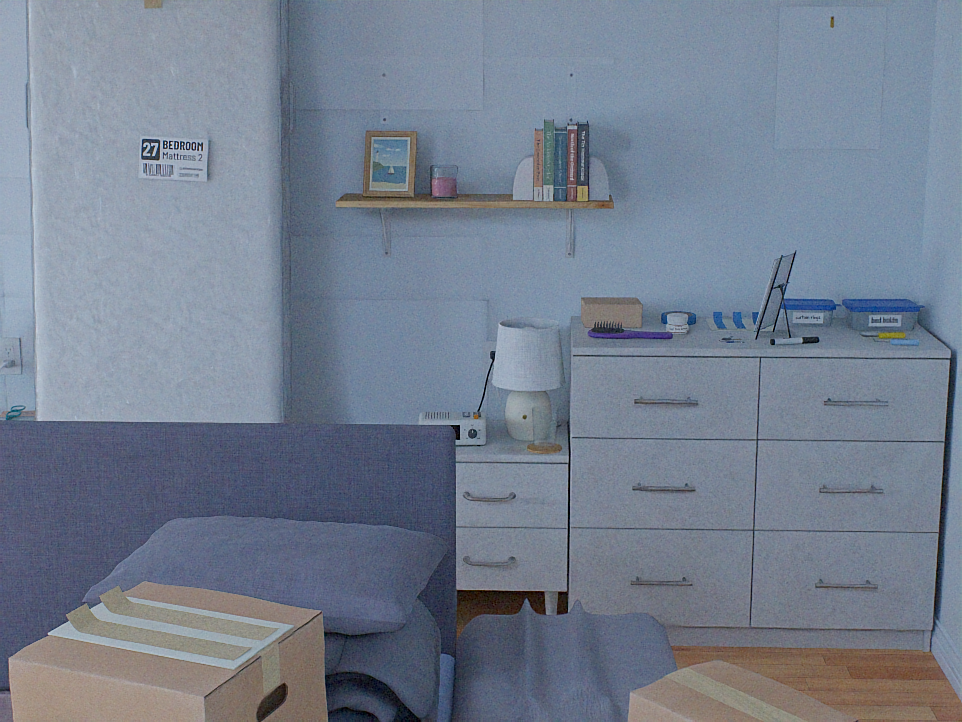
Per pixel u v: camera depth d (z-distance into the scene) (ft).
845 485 13.517
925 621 13.755
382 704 8.743
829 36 14.178
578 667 9.454
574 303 14.828
